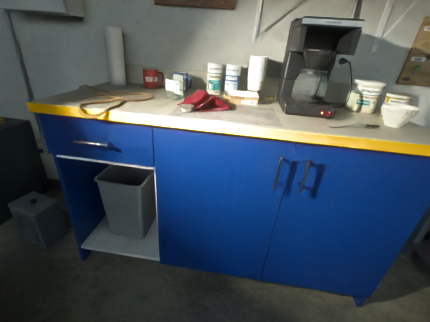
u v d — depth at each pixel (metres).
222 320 1.017
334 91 1.192
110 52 1.133
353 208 0.854
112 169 1.235
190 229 1.008
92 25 1.226
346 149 0.757
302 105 0.876
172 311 1.036
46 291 1.078
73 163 1.057
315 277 1.041
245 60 1.205
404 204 0.819
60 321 0.969
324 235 0.927
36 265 1.195
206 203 0.932
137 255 1.162
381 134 0.755
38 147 1.567
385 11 1.032
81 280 1.138
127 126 0.824
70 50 1.300
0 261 1.201
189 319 1.011
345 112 1.016
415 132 0.804
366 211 0.852
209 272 1.230
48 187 1.761
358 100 1.011
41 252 1.267
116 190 1.103
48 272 1.164
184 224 0.999
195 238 1.028
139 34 1.216
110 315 1.003
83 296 1.069
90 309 1.020
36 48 1.320
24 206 1.225
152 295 1.096
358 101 1.012
